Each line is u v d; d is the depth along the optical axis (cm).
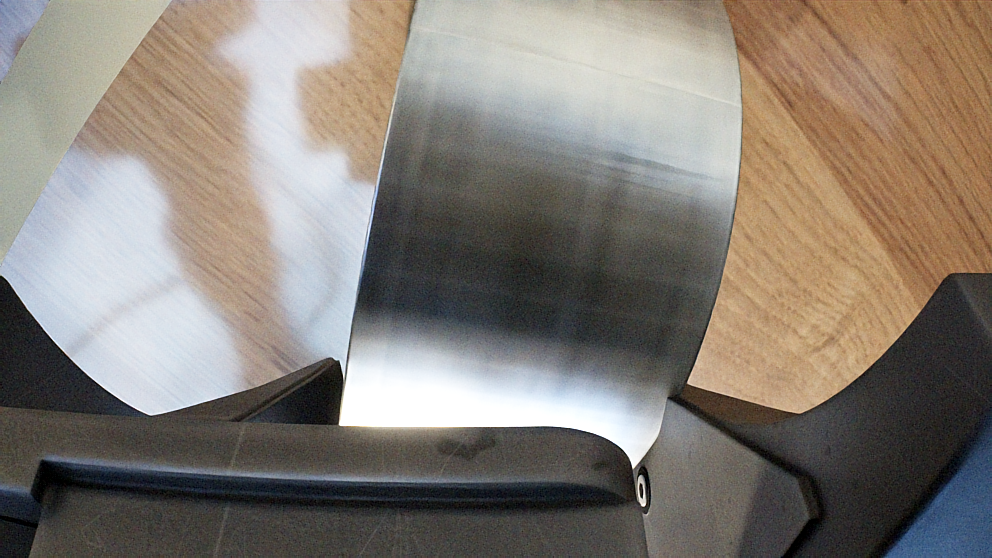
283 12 18.2
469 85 9.8
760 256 22.2
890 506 5.2
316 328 22.6
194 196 20.4
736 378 24.3
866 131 20.5
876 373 5.5
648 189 10.2
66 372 5.1
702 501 9.5
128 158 19.7
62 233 20.6
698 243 10.3
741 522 8.1
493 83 9.9
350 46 18.8
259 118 19.5
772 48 19.3
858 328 23.7
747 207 21.5
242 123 19.5
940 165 21.1
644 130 10.2
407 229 9.8
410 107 9.7
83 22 17.8
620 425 11.5
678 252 10.3
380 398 11.1
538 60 10.1
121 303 21.8
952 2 18.6
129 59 18.4
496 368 10.7
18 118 18.8
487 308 10.3
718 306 23.0
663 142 10.2
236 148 19.8
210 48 18.5
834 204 21.6
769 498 7.4
